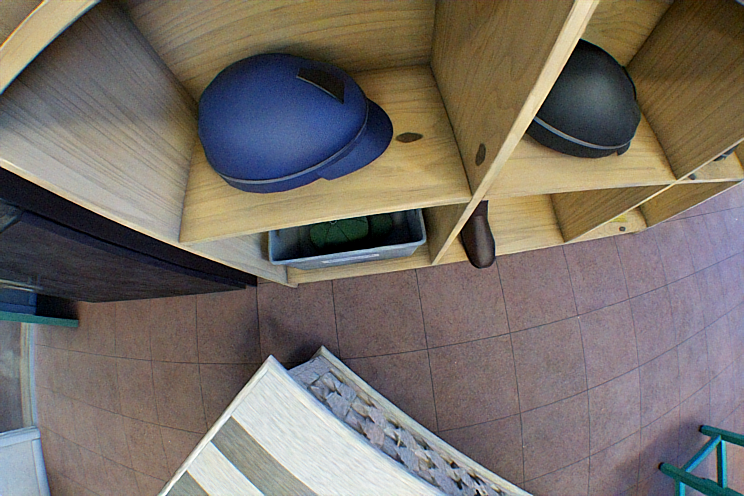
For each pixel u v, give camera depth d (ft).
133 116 0.872
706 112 0.804
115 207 0.800
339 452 1.260
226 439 1.284
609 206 1.923
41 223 0.676
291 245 2.618
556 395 2.546
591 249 2.994
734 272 2.632
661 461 2.003
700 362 2.341
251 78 0.860
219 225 1.218
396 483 1.192
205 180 1.301
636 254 2.925
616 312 2.743
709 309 2.546
